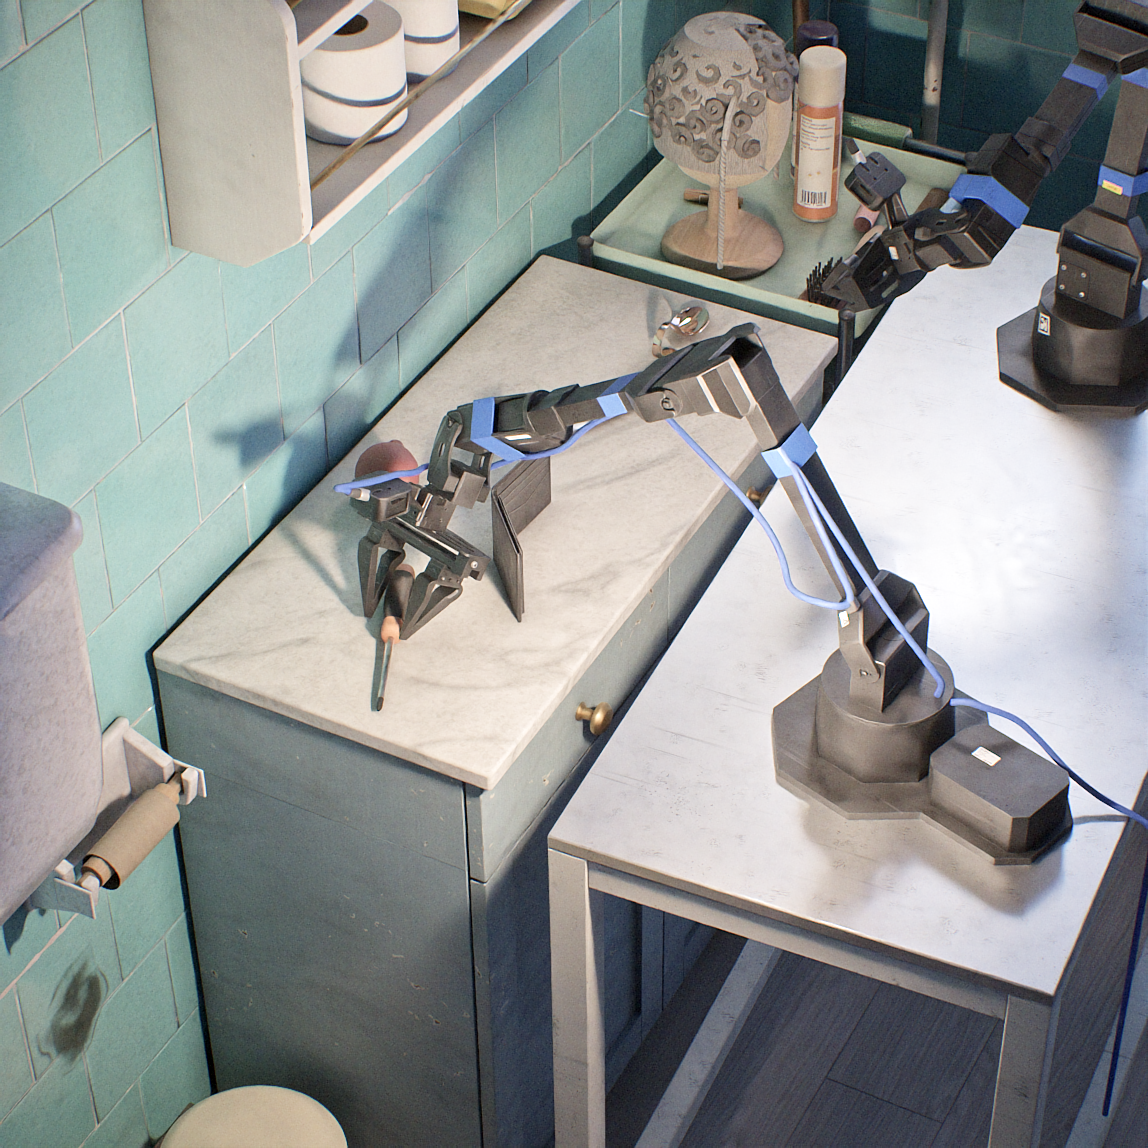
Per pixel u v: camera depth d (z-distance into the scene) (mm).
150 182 2478
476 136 3034
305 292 2794
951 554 2820
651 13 3357
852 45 3918
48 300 2389
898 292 2807
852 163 3477
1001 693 2656
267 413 2799
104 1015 2870
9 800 2246
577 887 2540
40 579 2174
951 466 2934
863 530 2851
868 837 2508
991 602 2761
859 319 3170
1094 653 2700
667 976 3301
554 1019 2675
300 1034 2992
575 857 2517
